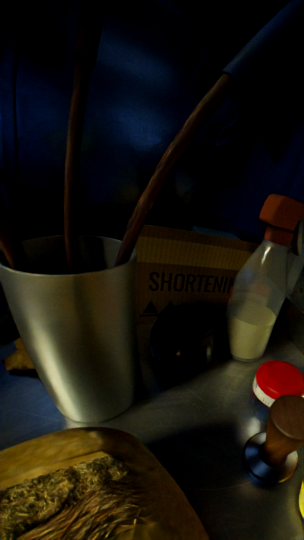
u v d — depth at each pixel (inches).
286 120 15.26
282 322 16.50
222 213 27.70
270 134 15.49
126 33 9.15
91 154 15.59
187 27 11.85
